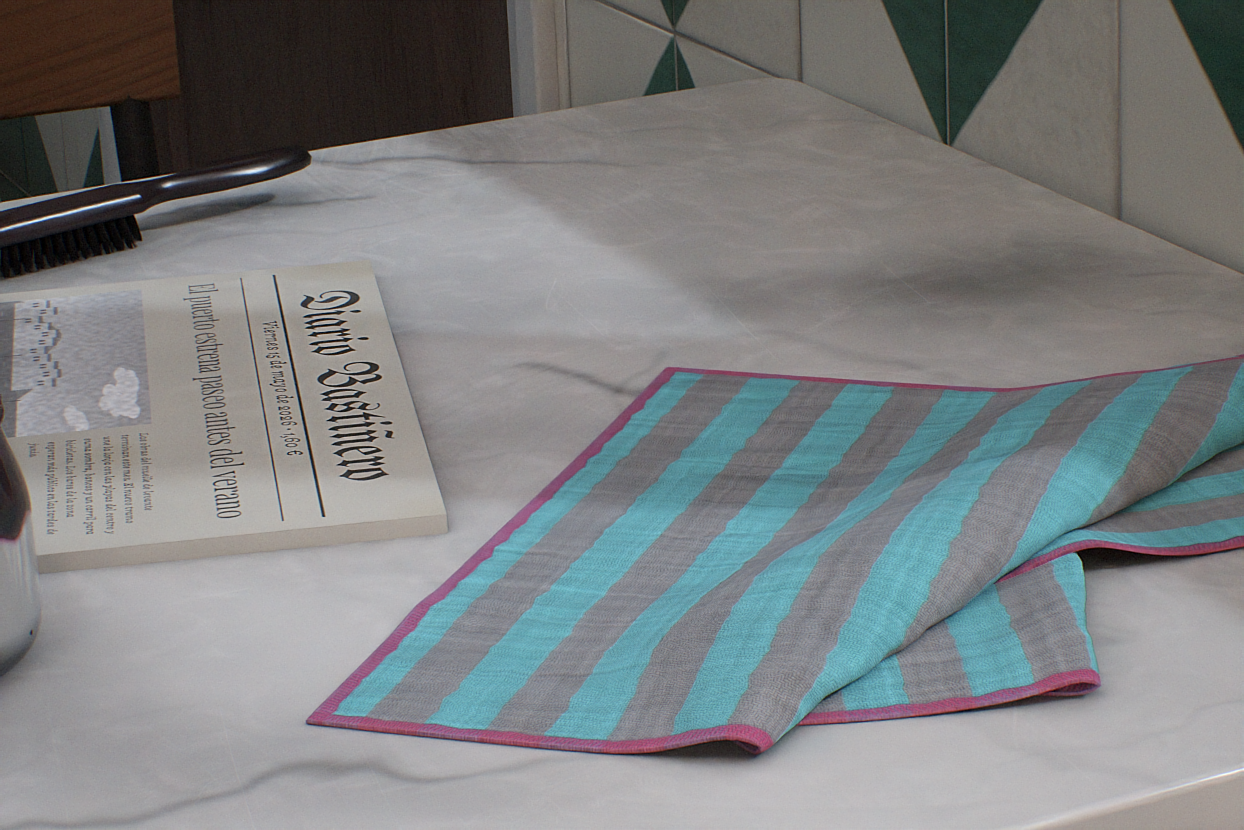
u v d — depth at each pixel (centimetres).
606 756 87.0
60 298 124.5
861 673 89.6
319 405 111.9
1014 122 156.0
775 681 87.7
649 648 91.4
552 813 84.1
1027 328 117.9
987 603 94.5
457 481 106.3
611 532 101.3
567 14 201.3
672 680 89.5
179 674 93.2
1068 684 89.4
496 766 86.8
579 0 199.3
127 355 117.8
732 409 111.0
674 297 123.1
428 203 136.3
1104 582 96.3
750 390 112.7
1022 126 155.4
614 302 122.8
